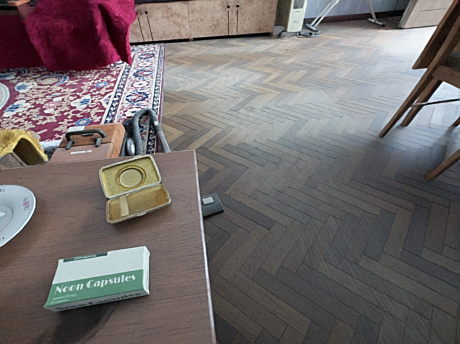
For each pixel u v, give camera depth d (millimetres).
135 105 1700
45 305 249
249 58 2280
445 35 1129
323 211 1010
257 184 1133
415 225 946
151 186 389
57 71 2212
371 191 1076
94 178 414
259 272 837
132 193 382
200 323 252
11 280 293
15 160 877
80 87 1949
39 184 408
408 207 1008
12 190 377
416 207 1006
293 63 2157
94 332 250
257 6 2501
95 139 1047
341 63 2121
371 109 1564
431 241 896
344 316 732
